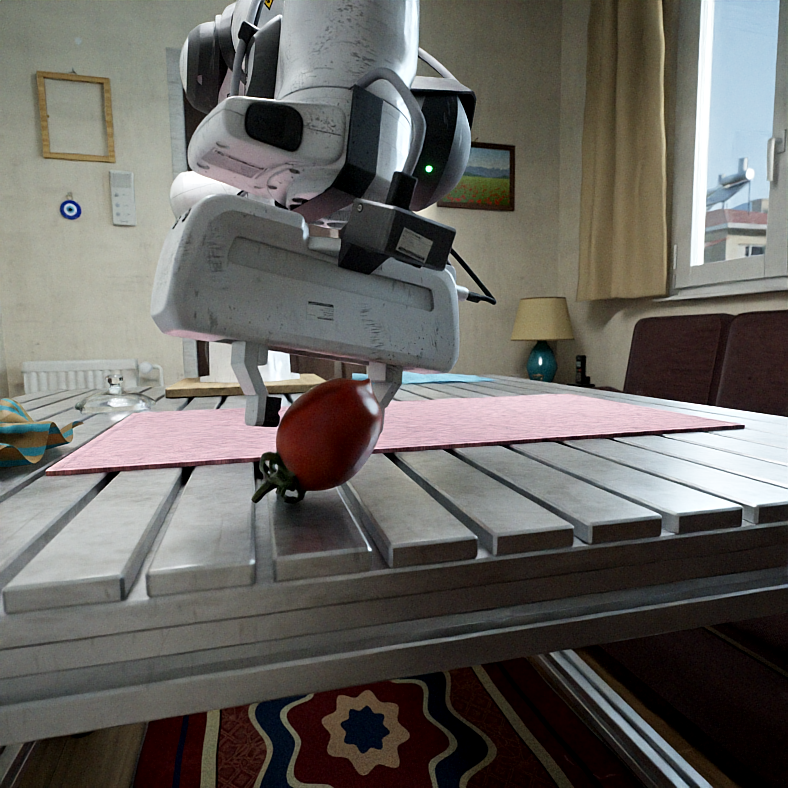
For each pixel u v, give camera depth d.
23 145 2.232
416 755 1.099
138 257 2.392
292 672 0.263
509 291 2.915
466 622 0.295
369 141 0.316
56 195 2.282
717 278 2.036
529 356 2.697
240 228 0.298
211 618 0.241
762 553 0.327
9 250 2.254
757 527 0.312
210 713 1.233
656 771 0.780
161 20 2.329
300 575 0.249
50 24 2.218
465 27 2.708
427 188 0.451
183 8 2.348
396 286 0.365
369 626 0.272
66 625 0.227
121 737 1.171
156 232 2.403
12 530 0.287
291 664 0.263
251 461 0.438
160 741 1.149
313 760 1.091
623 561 0.291
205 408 0.787
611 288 2.444
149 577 0.233
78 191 2.303
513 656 0.292
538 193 2.908
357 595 0.257
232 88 0.407
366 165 0.315
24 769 0.844
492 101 2.785
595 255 2.427
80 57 2.259
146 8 2.309
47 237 2.287
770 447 0.462
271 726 1.188
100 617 0.230
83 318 2.355
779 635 0.876
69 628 0.227
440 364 0.385
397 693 1.292
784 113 1.767
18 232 2.256
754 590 0.330
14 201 2.242
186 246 0.279
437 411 0.688
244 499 0.336
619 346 2.548
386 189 0.335
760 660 0.938
